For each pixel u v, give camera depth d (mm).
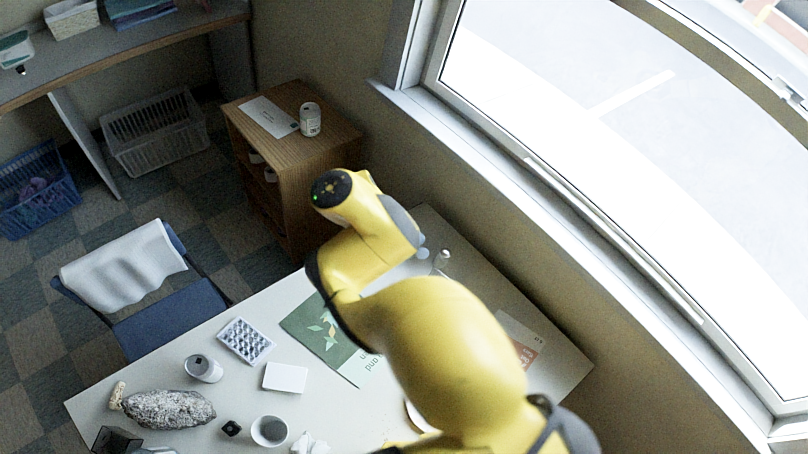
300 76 1499
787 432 631
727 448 806
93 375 1402
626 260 892
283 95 1386
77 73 1174
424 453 288
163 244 1014
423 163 1216
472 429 287
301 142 1274
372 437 868
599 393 1163
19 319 1435
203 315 1211
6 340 1365
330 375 935
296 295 1033
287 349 952
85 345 1462
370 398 920
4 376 1276
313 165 1301
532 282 1133
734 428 700
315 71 1387
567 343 1076
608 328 979
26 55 1156
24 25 1221
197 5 1487
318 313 1012
